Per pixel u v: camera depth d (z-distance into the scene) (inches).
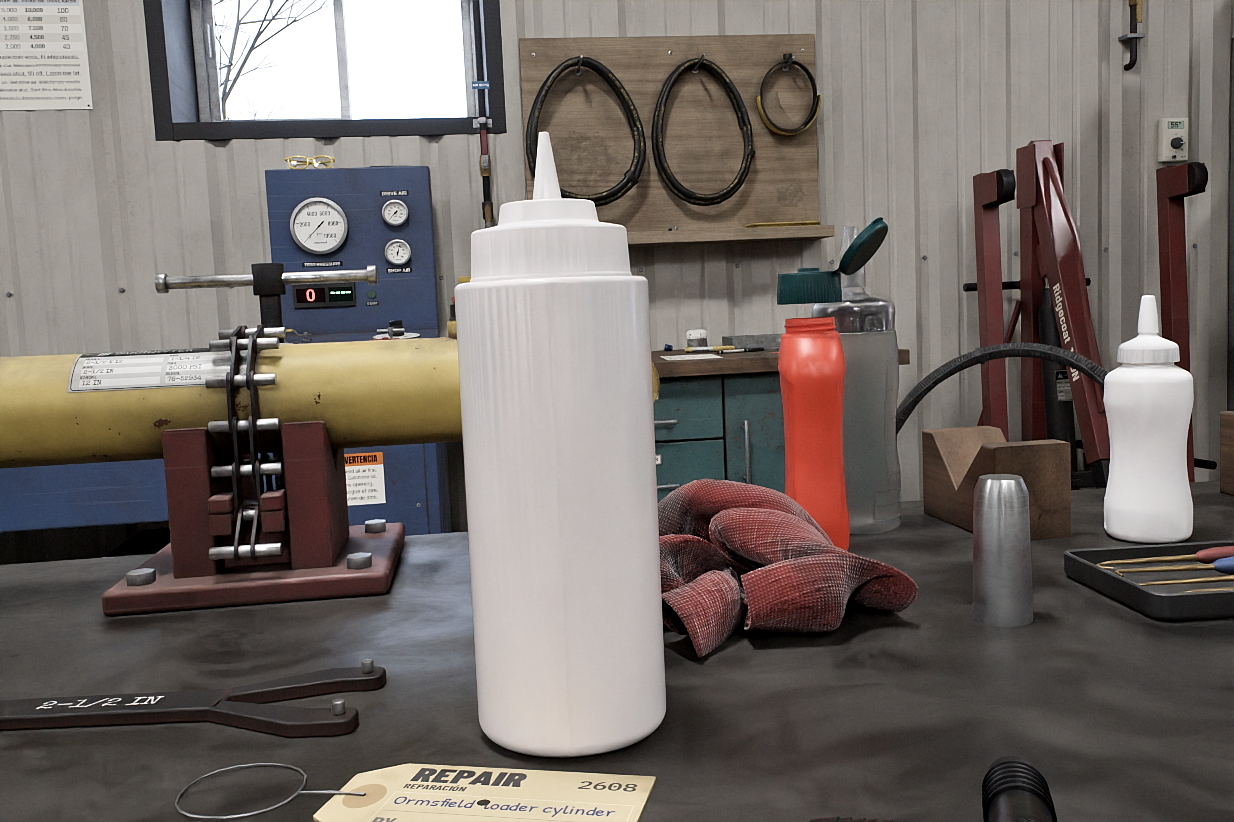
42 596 30.14
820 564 23.14
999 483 23.43
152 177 124.21
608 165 129.60
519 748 17.66
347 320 121.58
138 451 29.32
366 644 24.30
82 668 23.59
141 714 20.06
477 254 17.65
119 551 110.45
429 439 30.50
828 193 134.94
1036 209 127.53
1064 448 31.39
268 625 26.19
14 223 122.67
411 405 29.61
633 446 17.55
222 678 22.46
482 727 18.40
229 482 30.87
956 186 136.03
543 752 17.50
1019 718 18.53
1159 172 122.26
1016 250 138.63
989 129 135.93
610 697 17.49
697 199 128.95
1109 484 31.23
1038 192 126.89
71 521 97.07
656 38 129.04
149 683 22.38
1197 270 141.93
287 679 21.36
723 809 15.68
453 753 18.09
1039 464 31.31
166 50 123.24
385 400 29.49
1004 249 137.52
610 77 126.27
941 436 34.84
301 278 33.31
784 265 134.14
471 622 25.63
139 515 97.75
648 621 17.98
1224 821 14.80
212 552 27.92
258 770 17.80
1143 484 30.26
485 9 126.99
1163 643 22.07
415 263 121.98
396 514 100.45
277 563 29.82
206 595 27.90
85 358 29.28
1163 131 137.74
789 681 20.75
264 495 28.41
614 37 128.42
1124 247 139.49
